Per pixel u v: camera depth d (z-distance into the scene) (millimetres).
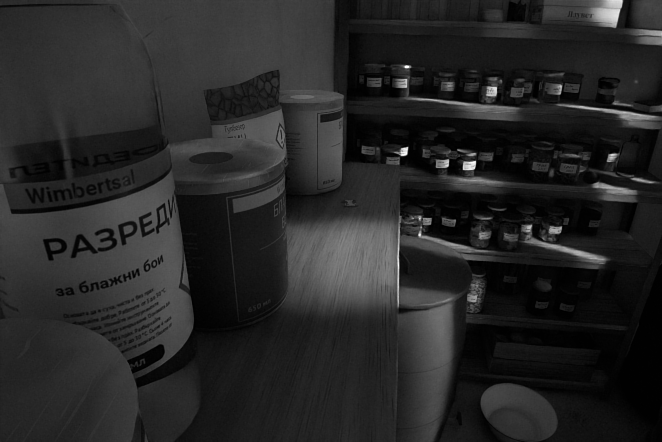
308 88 1223
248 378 264
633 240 2011
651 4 1505
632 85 1861
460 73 1955
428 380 1428
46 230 150
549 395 2185
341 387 258
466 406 2129
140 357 186
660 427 1720
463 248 1934
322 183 534
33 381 114
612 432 1969
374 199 526
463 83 1776
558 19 1572
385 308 329
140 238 171
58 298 161
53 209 148
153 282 182
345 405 246
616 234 2068
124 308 174
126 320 176
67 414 105
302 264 387
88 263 160
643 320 2047
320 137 509
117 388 111
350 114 2087
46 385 113
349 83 2029
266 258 298
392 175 607
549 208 1978
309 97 530
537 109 1646
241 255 283
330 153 526
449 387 1518
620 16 1761
